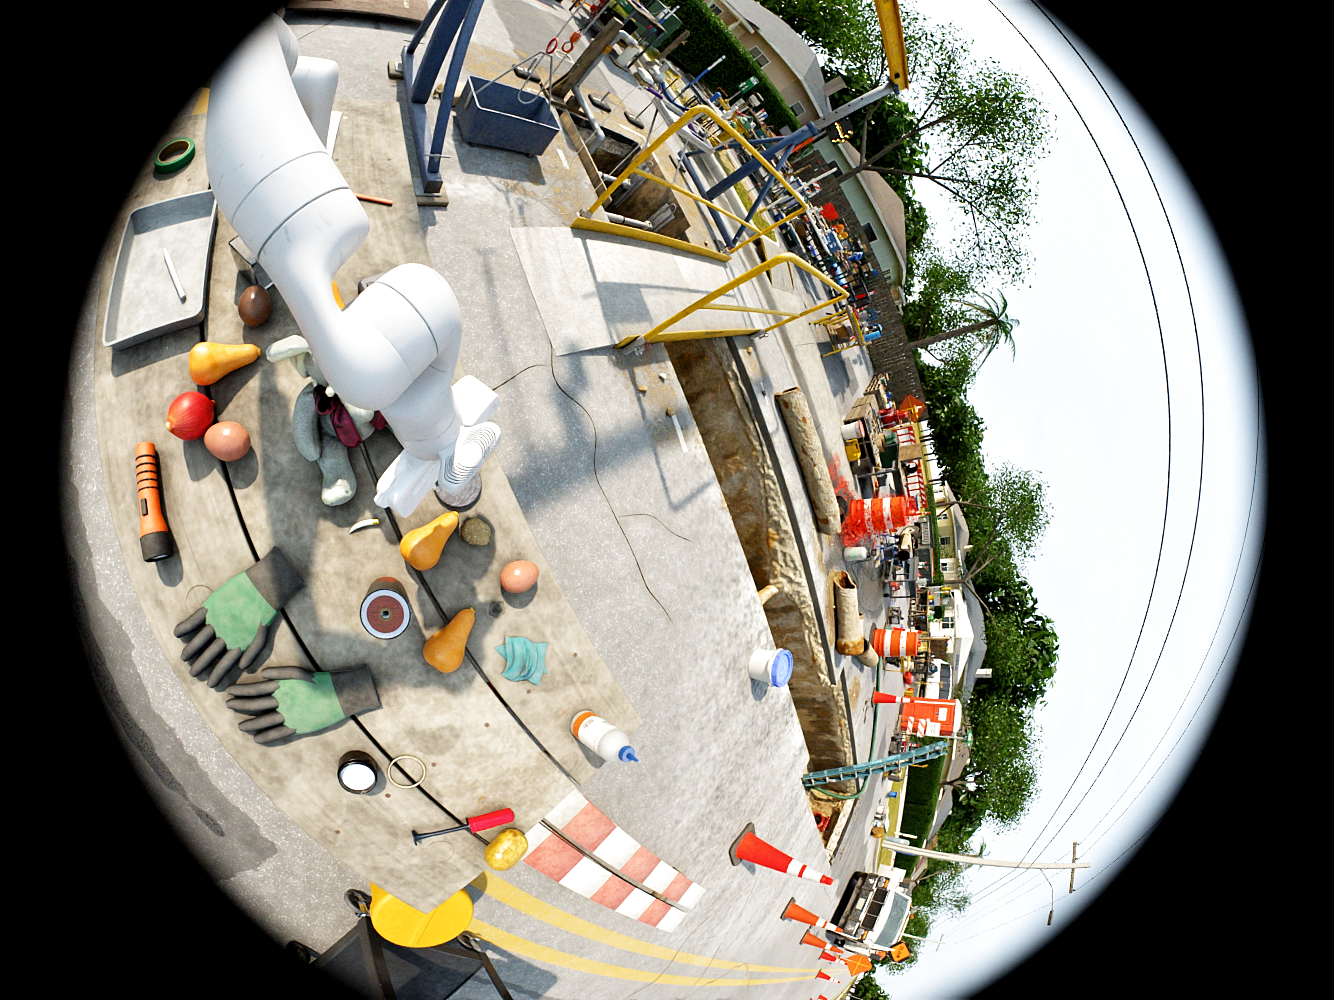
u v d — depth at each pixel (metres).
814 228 5.341
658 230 3.013
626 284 2.036
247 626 0.237
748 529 3.756
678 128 1.191
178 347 0.187
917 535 10.086
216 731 0.156
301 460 0.352
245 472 0.282
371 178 0.418
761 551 3.742
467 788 0.411
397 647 0.411
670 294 2.370
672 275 2.444
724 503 2.477
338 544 0.379
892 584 6.584
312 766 0.249
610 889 1.011
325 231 0.098
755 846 1.869
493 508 0.582
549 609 0.623
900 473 5.256
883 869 5.504
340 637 0.351
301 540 0.337
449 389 0.249
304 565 0.334
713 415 3.523
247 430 0.288
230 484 0.269
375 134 0.404
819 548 3.786
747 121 3.458
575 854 0.982
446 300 0.175
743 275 1.364
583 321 1.764
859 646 3.654
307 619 0.320
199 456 0.225
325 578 0.355
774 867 1.652
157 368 0.160
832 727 4.621
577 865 0.965
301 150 0.067
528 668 0.532
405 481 0.306
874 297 11.067
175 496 0.190
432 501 0.503
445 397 0.247
